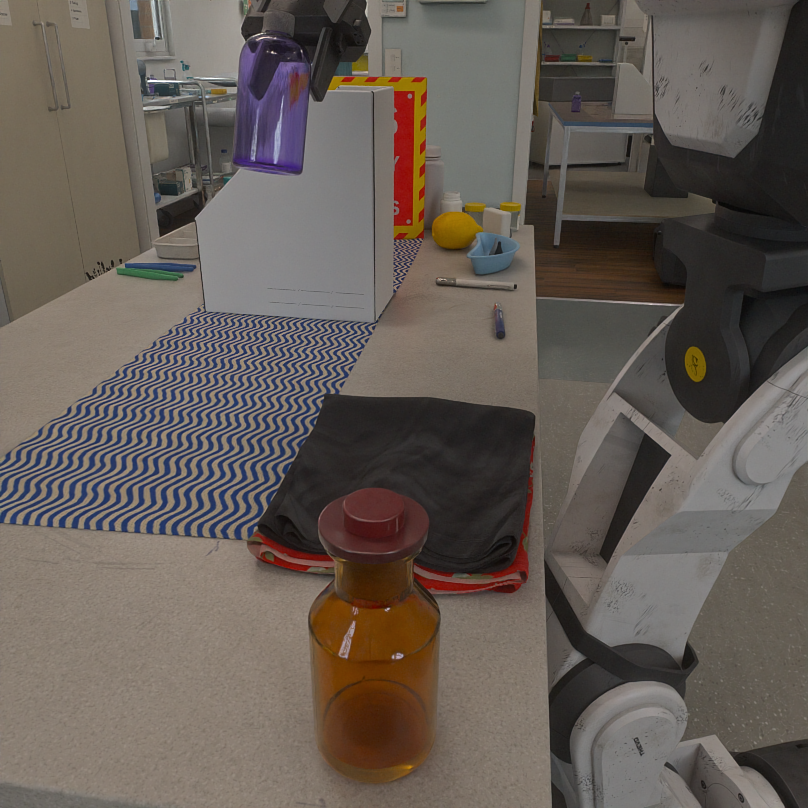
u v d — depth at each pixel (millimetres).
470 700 460
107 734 435
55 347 991
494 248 1425
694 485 580
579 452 718
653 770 683
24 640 503
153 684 469
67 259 3338
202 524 624
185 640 504
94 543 601
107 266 3672
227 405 833
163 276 1274
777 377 563
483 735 436
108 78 3561
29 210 3053
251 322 1085
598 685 659
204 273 1097
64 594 545
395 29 3444
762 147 488
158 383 884
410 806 395
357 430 735
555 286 4078
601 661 659
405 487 608
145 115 3951
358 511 359
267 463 717
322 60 666
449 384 893
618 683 659
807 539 1978
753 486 593
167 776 410
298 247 1055
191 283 1264
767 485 597
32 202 3068
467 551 564
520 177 3623
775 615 1710
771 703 1479
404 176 1506
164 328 1061
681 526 606
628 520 710
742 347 582
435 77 3504
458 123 3573
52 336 1028
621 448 701
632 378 703
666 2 534
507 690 467
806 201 495
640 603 660
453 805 396
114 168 3671
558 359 3115
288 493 595
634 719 646
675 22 539
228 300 1108
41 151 3102
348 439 724
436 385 890
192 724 441
